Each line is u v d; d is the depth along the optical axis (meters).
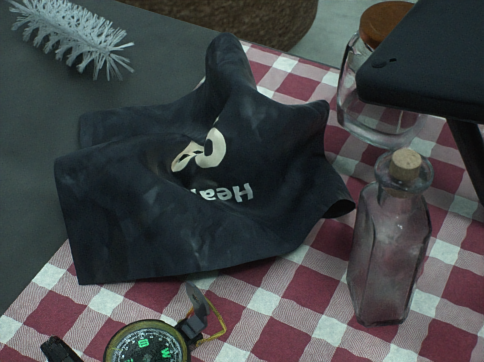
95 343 0.501
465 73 0.462
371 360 0.490
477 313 0.514
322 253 0.551
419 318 0.512
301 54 2.014
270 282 0.533
